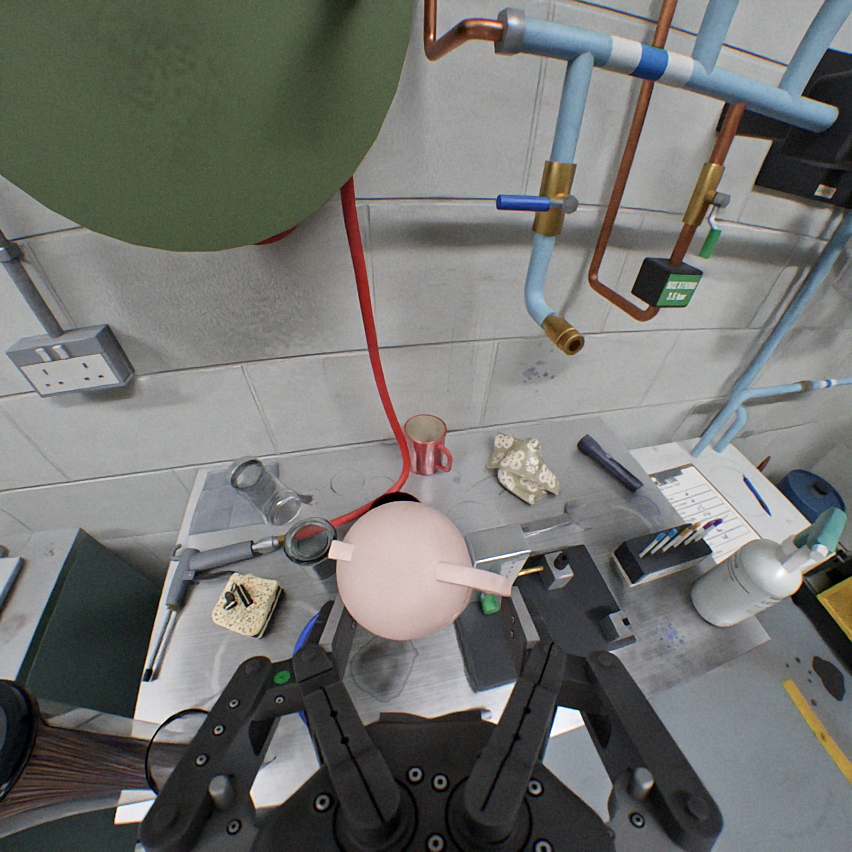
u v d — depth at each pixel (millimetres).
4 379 446
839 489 1490
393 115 357
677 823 59
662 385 810
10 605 439
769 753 931
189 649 430
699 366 790
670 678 419
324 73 204
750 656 1172
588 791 908
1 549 494
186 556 507
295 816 66
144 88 183
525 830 63
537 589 484
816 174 471
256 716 105
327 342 547
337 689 96
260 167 236
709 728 1009
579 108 250
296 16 178
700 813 59
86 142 193
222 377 546
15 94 166
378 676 424
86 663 499
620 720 87
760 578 383
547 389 733
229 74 191
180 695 389
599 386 762
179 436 608
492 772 70
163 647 428
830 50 350
